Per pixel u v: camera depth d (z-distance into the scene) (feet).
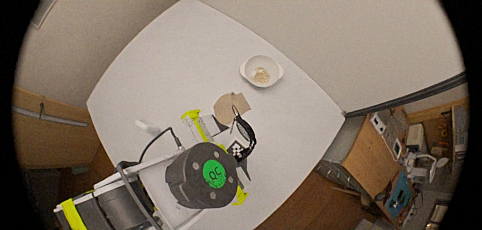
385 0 0.390
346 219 3.500
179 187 0.279
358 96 1.377
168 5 3.314
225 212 1.575
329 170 2.446
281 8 1.288
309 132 1.779
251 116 1.802
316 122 1.804
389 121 1.739
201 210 0.381
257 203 1.606
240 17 1.929
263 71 1.850
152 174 0.342
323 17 1.009
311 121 1.805
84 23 1.384
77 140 2.550
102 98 1.805
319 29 1.166
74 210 0.185
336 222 3.501
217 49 1.962
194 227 1.510
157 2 2.900
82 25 1.362
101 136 1.686
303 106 1.838
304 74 1.922
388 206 1.401
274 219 3.605
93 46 2.055
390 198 1.437
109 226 0.216
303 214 3.624
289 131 1.777
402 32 0.437
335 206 3.643
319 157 1.720
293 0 1.085
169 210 0.316
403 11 0.312
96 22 1.700
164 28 2.046
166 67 1.905
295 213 3.638
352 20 0.789
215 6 2.059
